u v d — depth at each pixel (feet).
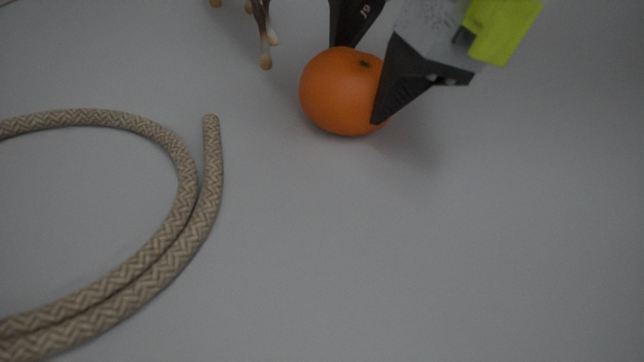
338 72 0.927
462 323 0.684
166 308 0.684
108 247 0.765
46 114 0.980
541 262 0.776
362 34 1.069
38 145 0.957
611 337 0.676
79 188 0.867
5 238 0.771
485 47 0.672
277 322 0.673
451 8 0.683
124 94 1.115
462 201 0.880
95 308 0.640
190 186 0.831
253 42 1.350
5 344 0.589
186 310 0.683
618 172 0.963
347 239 0.798
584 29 1.513
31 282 0.709
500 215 0.855
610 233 0.832
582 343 0.667
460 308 0.703
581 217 0.860
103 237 0.780
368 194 0.884
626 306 0.717
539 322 0.690
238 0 1.586
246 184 0.892
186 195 0.812
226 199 0.860
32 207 0.826
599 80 1.258
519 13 0.652
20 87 1.121
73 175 0.893
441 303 0.708
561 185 0.925
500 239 0.811
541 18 1.569
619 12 1.637
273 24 1.450
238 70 1.223
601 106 1.157
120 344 0.639
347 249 0.781
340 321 0.679
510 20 0.655
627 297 0.730
